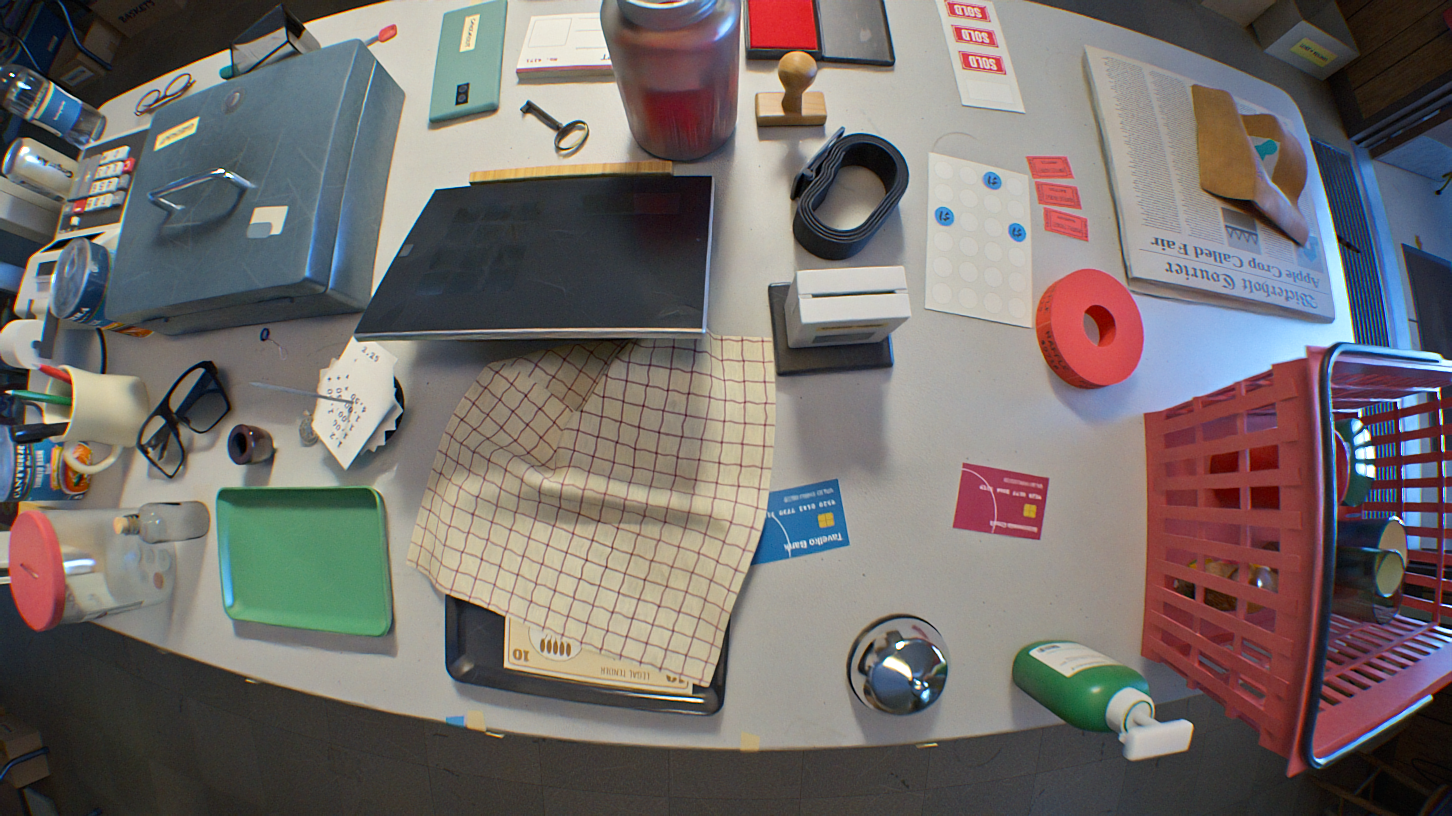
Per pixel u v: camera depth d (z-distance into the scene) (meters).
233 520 0.413
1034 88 0.453
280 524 0.414
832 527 0.418
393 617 0.411
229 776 1.080
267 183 0.348
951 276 0.434
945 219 0.438
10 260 1.221
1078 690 0.317
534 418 0.424
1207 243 0.429
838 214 0.439
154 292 0.342
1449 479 0.287
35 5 0.974
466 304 0.342
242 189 0.345
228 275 0.342
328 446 0.397
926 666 0.365
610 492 0.399
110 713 1.083
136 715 1.087
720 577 0.401
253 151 0.351
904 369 0.429
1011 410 0.427
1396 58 0.936
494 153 0.445
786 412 0.426
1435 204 1.256
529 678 0.404
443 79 0.442
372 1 1.274
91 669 1.095
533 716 0.406
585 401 0.413
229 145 0.353
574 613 0.407
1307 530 0.235
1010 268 0.435
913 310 0.433
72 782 1.048
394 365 0.429
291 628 0.409
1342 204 1.235
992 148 0.446
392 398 0.404
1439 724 0.828
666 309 0.338
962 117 0.449
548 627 0.407
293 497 0.415
